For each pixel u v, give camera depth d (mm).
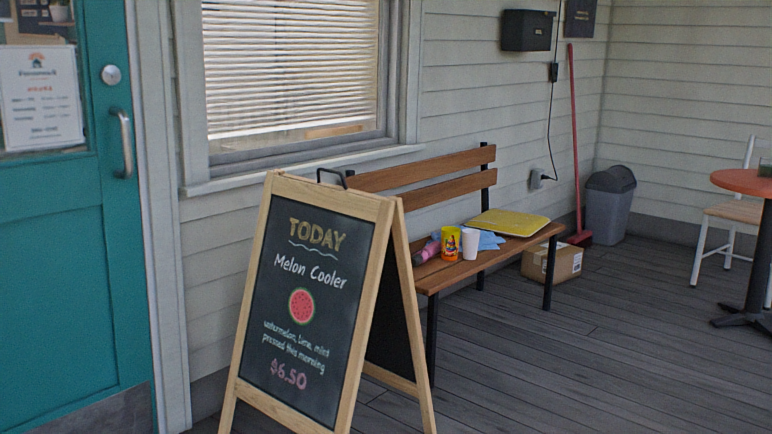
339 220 1938
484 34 3266
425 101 3000
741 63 3995
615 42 4452
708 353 2920
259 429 2281
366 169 2767
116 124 1872
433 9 2905
